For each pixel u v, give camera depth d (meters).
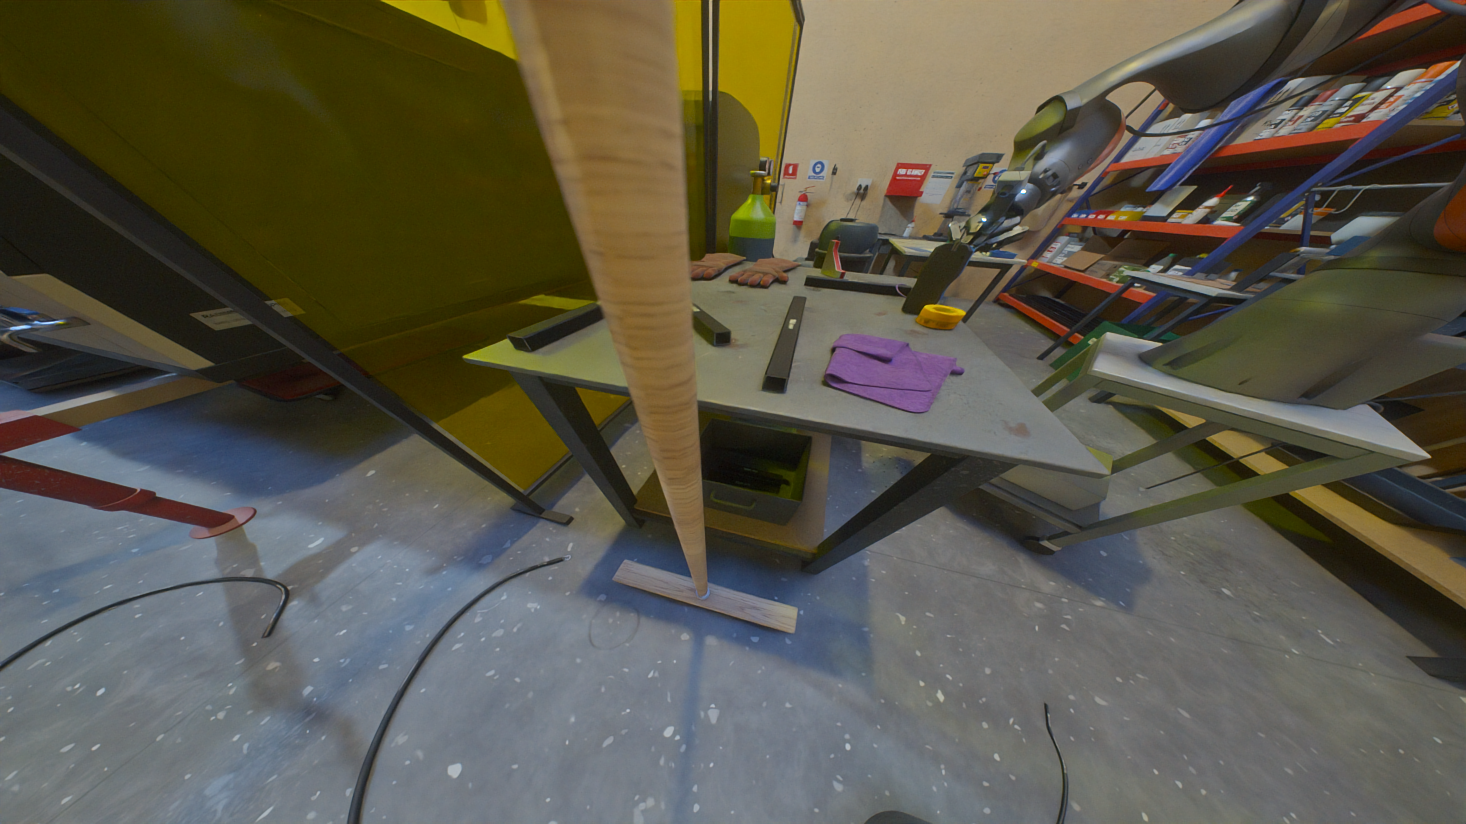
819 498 0.843
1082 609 0.780
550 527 0.886
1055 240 2.854
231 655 0.617
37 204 0.490
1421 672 0.706
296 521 0.859
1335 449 0.453
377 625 0.671
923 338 0.459
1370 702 0.655
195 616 0.666
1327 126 1.371
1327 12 0.342
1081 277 2.368
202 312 0.651
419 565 0.780
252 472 0.988
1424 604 0.840
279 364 0.769
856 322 0.505
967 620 0.744
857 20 2.239
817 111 2.657
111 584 0.708
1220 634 0.749
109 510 0.680
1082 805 0.518
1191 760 0.569
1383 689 0.675
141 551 0.771
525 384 0.384
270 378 1.293
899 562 0.857
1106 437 1.412
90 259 0.537
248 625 0.658
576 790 0.502
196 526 0.825
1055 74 2.215
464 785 0.500
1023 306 2.924
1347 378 0.479
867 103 2.549
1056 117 0.456
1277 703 0.645
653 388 0.094
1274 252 1.824
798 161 2.955
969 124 2.503
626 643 0.669
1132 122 2.298
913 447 0.302
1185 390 0.531
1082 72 2.181
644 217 0.056
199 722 0.540
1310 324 0.466
